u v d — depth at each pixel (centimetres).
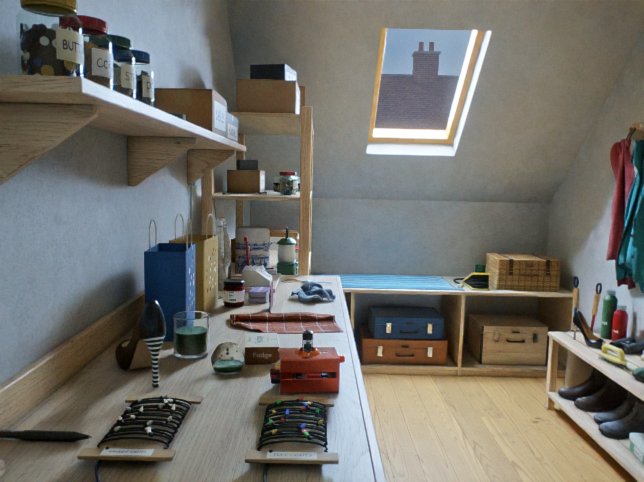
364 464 81.0
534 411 324.9
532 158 387.7
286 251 246.4
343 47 318.9
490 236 428.3
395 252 429.3
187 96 163.0
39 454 81.6
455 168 396.6
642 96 307.0
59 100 76.0
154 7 168.9
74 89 68.3
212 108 163.6
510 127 365.3
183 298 136.8
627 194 299.7
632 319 311.6
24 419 92.9
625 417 273.8
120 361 116.7
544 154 384.4
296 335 145.7
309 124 231.0
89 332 120.4
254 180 273.4
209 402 101.6
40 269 102.4
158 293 136.5
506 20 304.0
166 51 183.2
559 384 369.4
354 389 109.5
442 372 380.7
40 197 101.8
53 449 83.1
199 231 241.9
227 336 143.3
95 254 127.9
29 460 79.8
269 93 246.0
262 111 247.0
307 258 237.5
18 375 93.2
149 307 106.5
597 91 341.2
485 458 268.5
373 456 83.3
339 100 349.4
